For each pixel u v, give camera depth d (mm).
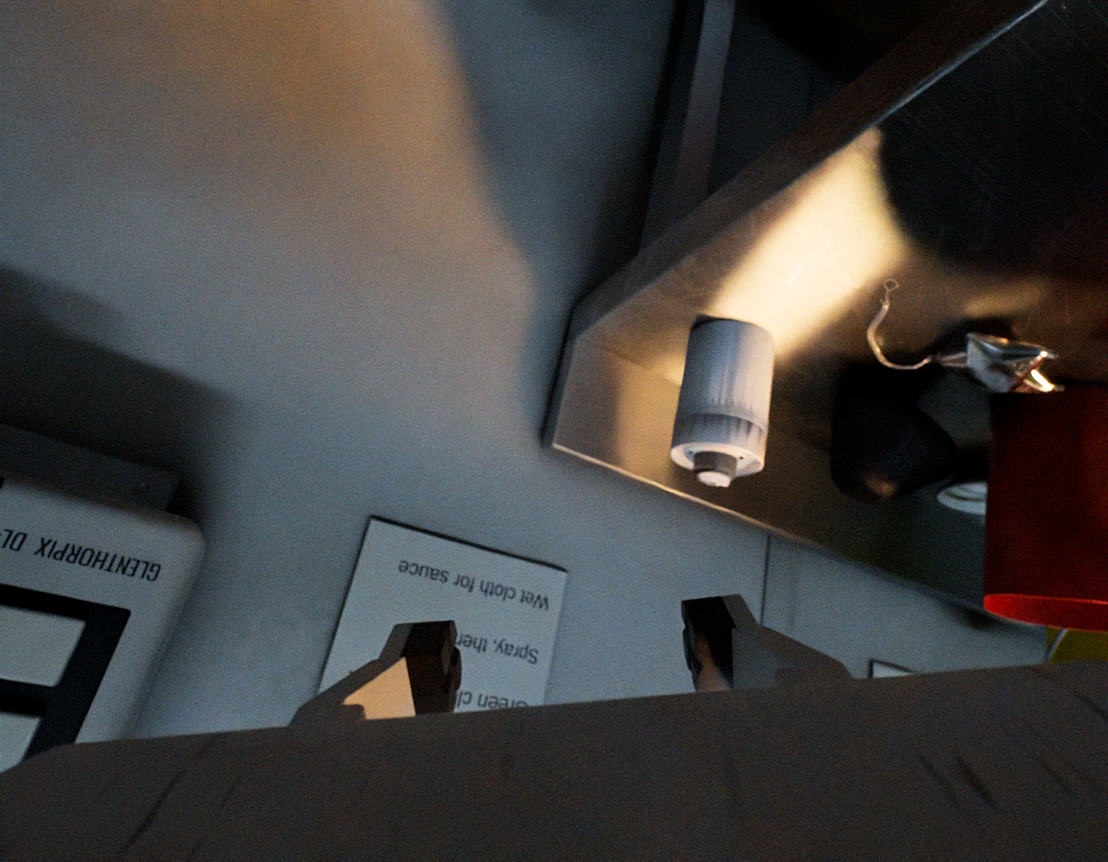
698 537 572
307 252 462
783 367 502
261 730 108
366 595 423
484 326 517
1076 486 410
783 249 376
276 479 418
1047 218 315
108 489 359
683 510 571
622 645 511
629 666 510
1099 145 274
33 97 401
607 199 612
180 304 414
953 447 471
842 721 96
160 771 100
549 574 489
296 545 415
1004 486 441
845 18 741
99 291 395
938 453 469
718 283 419
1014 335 405
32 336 373
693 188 547
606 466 513
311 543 419
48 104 404
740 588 581
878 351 445
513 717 104
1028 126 272
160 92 439
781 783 86
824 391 524
